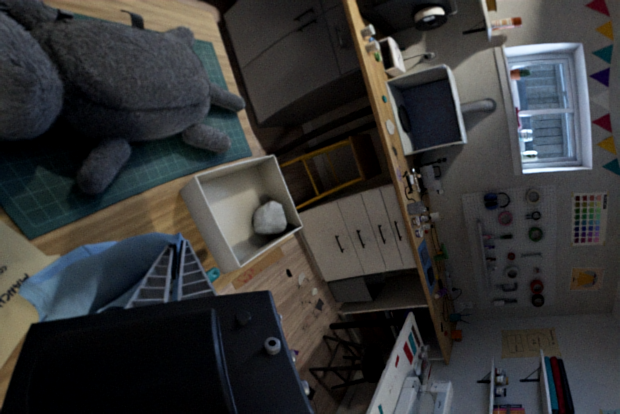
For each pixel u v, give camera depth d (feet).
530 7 2.723
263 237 1.589
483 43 3.449
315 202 5.903
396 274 7.773
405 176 4.478
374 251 5.246
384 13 2.505
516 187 5.454
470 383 6.430
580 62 3.423
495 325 8.003
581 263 6.418
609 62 3.101
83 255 0.489
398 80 3.495
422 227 5.194
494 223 6.157
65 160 0.355
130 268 0.359
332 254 5.450
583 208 5.457
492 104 4.250
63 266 0.420
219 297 0.259
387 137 3.681
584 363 6.021
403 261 5.299
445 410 4.584
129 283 0.401
